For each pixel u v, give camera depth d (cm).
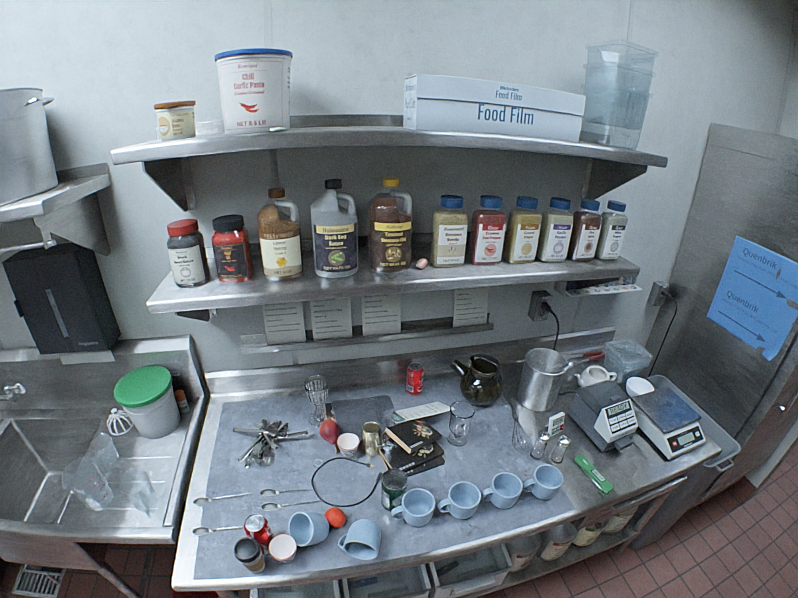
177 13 76.8
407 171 114.0
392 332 137.2
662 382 169.1
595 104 115.4
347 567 80.7
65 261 88.9
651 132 125.0
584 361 156.7
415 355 146.0
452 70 101.6
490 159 117.8
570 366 119.9
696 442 109.3
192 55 83.4
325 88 96.8
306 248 116.8
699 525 162.5
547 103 89.1
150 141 83.6
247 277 95.1
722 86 120.9
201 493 95.3
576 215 112.4
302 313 127.1
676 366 162.2
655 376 169.0
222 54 68.8
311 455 112.1
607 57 107.7
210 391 131.7
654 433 113.6
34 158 66.9
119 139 88.1
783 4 104.8
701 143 132.3
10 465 100.0
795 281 101.2
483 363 131.3
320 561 81.5
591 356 163.0
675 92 118.6
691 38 108.4
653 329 176.8
